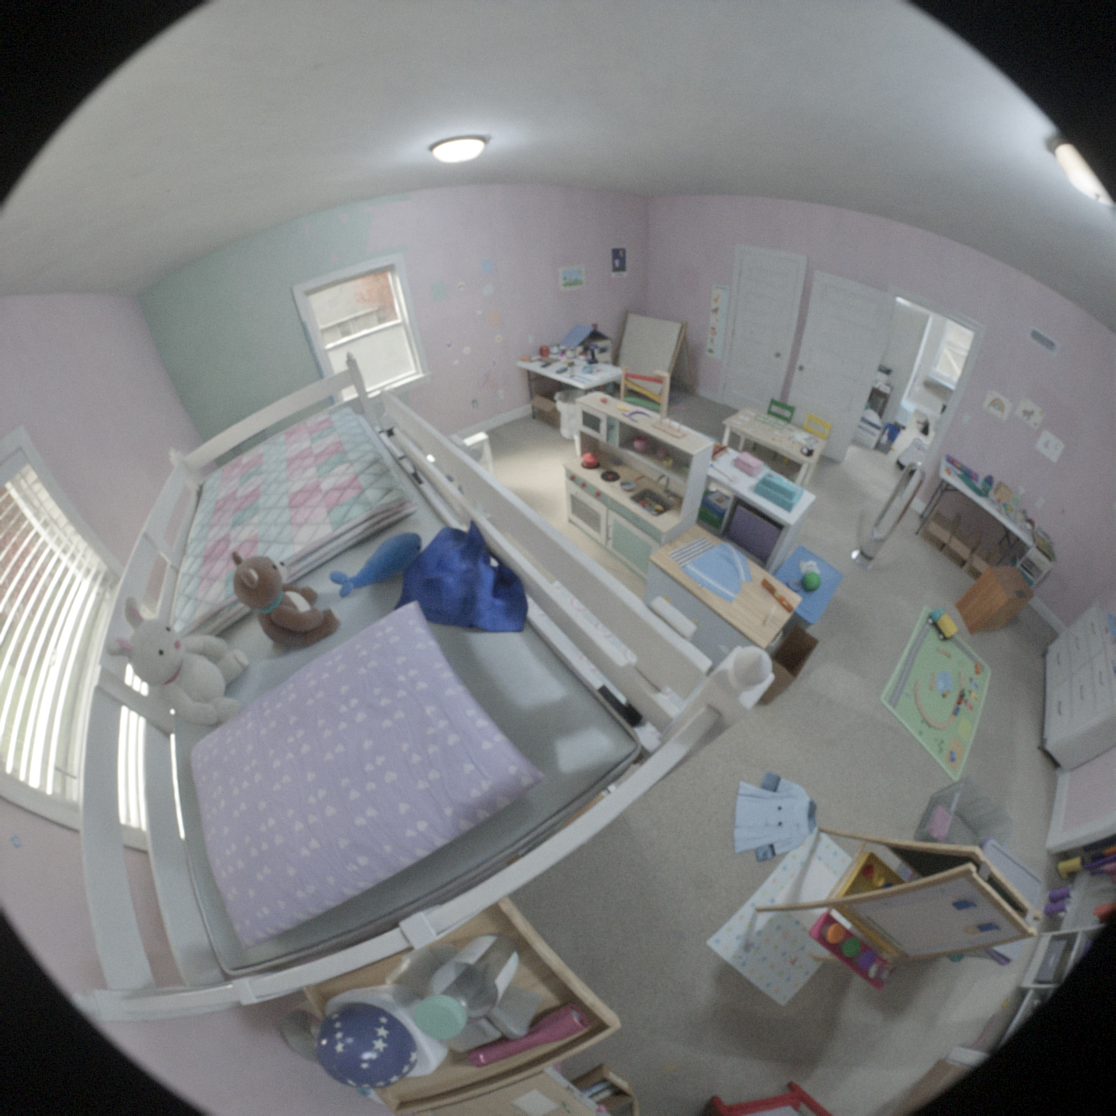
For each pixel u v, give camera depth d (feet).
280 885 0.840
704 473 6.127
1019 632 5.053
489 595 2.209
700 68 1.410
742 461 6.246
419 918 0.629
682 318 13.318
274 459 3.890
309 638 2.063
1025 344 3.211
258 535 2.745
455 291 9.435
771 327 10.434
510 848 1.339
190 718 1.377
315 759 1.237
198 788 1.101
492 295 10.236
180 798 1.271
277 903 0.794
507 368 12.423
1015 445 4.811
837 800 4.200
